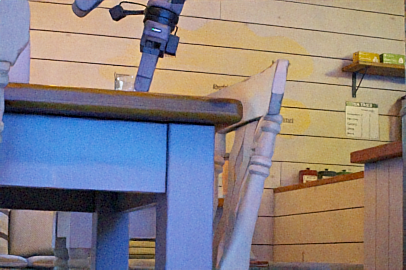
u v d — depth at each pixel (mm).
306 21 5050
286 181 4896
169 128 1320
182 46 4813
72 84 4613
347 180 4005
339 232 4053
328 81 5044
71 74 4618
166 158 1319
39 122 1274
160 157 1317
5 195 1887
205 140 1330
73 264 3237
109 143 1298
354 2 5157
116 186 1293
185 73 4799
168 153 1315
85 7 1352
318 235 4272
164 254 1300
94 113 1266
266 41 4962
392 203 2998
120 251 1898
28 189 1902
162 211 1328
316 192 4326
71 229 3240
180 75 4791
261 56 4941
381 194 3078
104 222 1896
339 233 4053
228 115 1309
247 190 1441
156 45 1709
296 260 4508
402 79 5189
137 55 4733
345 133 5037
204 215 1316
